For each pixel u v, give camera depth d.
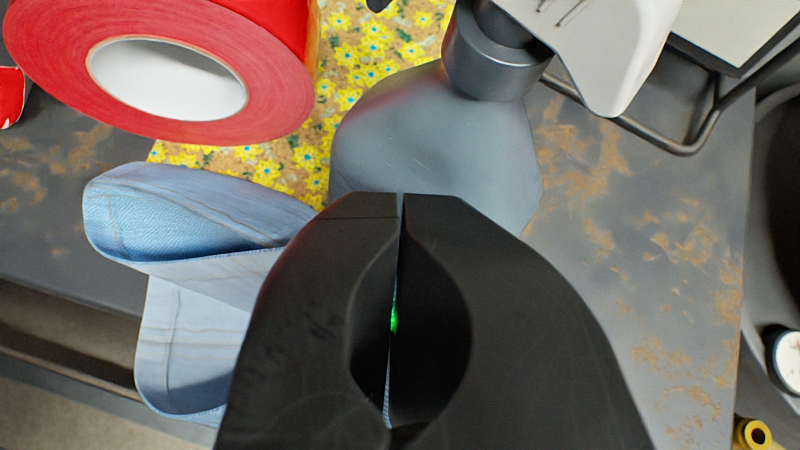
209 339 0.325
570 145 0.410
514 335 0.094
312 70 0.289
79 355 1.138
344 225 0.124
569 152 0.407
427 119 0.188
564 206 0.393
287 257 0.109
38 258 0.332
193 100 0.333
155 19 0.245
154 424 0.932
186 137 0.353
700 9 0.332
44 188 0.346
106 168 0.356
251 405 0.079
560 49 0.136
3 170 0.346
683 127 0.429
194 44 0.261
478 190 0.201
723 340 0.377
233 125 0.336
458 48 0.155
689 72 0.448
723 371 0.369
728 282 0.391
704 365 0.369
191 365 0.314
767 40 0.328
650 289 0.381
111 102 0.314
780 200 0.634
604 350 0.093
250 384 0.082
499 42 0.149
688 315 0.379
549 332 0.095
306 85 0.292
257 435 0.076
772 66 0.360
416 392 0.139
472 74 0.158
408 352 0.138
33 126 0.358
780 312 0.588
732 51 0.342
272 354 0.087
